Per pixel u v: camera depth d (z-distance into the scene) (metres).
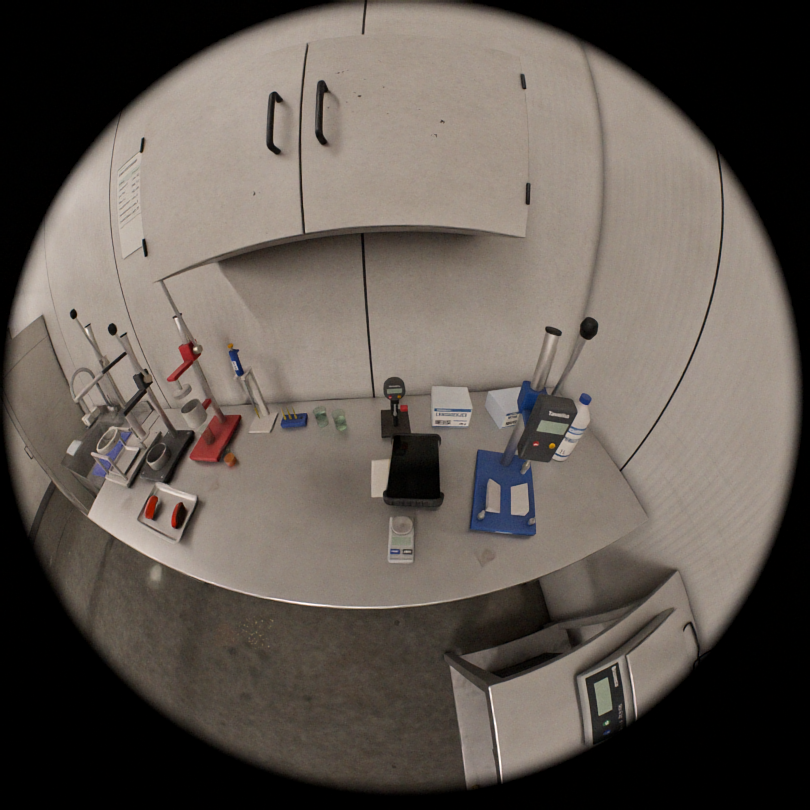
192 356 0.549
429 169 0.274
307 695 0.450
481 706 0.350
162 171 0.156
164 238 0.253
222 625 0.656
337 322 0.708
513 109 0.180
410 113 0.203
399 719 0.382
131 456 0.532
